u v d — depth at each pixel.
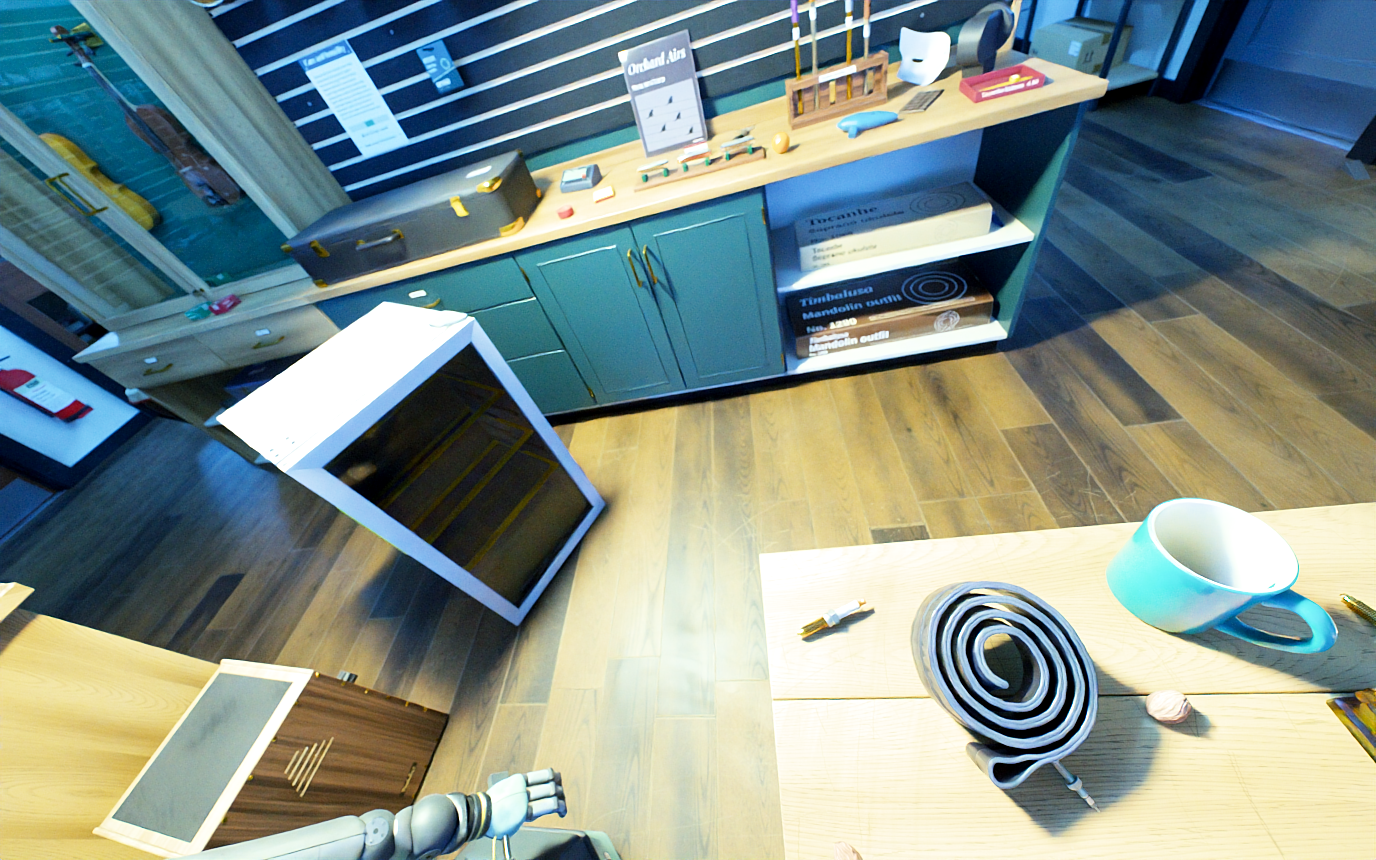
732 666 1.176
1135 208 2.027
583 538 1.581
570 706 1.214
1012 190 1.410
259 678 0.967
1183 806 0.316
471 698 1.299
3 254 1.652
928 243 1.424
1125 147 2.397
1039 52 3.175
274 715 0.900
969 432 1.467
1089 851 0.314
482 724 1.241
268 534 2.058
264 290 1.718
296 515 2.100
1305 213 1.737
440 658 1.410
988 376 1.601
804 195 1.700
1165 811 0.317
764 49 1.394
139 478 2.763
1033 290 1.839
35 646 0.861
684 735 1.100
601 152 1.610
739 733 1.073
